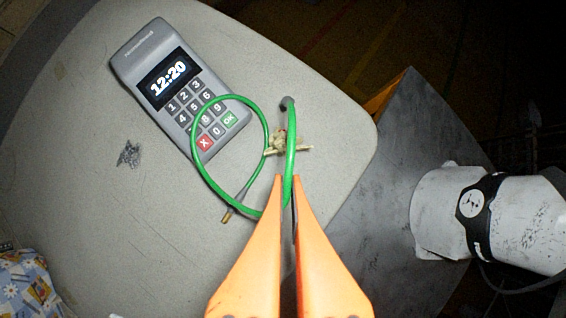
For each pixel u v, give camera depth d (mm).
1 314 83
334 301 52
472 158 307
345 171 224
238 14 1038
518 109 1169
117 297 184
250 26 1033
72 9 220
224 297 52
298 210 96
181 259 199
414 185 290
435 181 263
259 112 209
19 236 172
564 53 1637
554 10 1893
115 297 183
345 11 1098
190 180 210
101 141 205
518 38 1378
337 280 59
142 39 169
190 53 187
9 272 113
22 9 211
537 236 92
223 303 50
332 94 233
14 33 224
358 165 226
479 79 1163
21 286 119
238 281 58
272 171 218
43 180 189
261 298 53
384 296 266
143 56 168
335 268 64
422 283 273
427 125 304
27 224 177
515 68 1275
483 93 1150
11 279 111
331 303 51
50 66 207
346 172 224
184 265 199
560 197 81
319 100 231
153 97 180
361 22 1098
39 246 176
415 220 271
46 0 219
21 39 204
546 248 82
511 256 117
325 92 232
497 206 143
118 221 197
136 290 188
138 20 227
